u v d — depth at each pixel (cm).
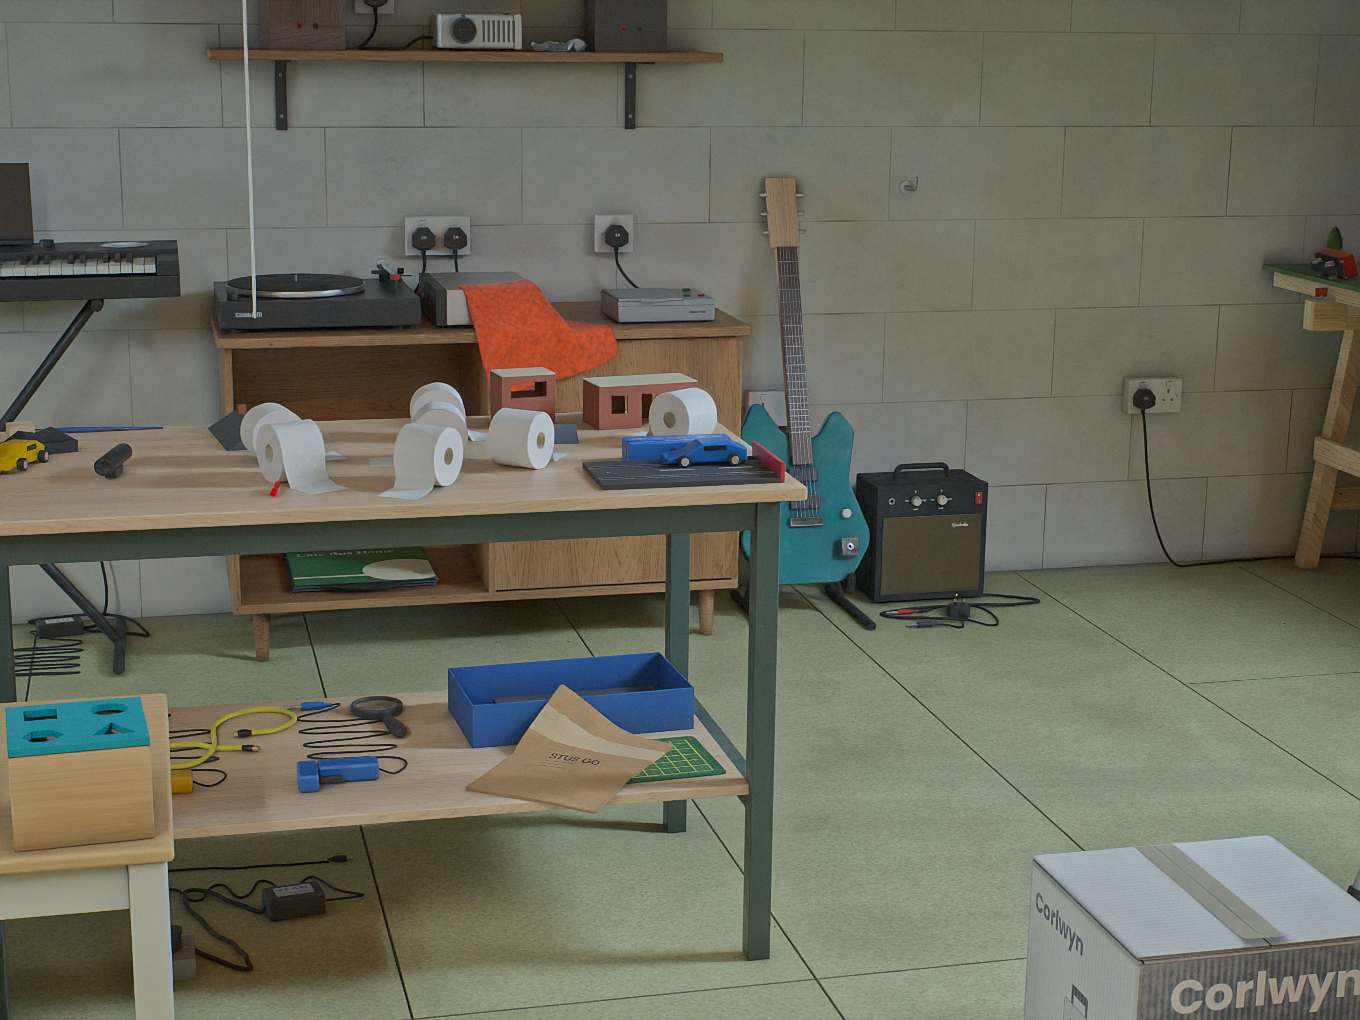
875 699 448.9
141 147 476.9
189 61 475.2
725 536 484.2
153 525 286.0
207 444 330.9
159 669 462.7
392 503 293.9
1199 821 384.0
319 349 494.0
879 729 430.4
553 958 325.8
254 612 462.2
